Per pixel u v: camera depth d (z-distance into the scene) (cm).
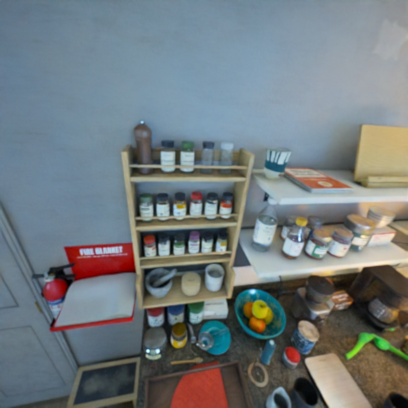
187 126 66.0
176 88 60.1
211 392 74.8
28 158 61.8
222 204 75.2
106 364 119.4
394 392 73.9
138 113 61.5
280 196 55.6
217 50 57.4
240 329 98.4
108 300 78.5
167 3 50.7
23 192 66.5
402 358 92.0
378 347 95.6
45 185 66.7
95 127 61.1
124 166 58.2
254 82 63.3
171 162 63.5
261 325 92.8
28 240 75.2
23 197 67.2
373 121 77.8
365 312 107.3
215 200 73.0
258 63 60.9
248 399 71.8
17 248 74.4
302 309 98.5
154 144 66.8
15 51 49.8
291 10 56.1
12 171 62.8
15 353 105.4
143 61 55.5
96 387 109.7
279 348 92.0
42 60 51.5
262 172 74.5
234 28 55.7
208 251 84.5
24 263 78.1
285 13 56.2
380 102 74.5
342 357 90.6
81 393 107.0
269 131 72.0
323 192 60.1
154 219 74.5
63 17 48.5
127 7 49.7
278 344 93.5
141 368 81.4
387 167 72.6
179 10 51.7
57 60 52.0
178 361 83.7
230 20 54.6
